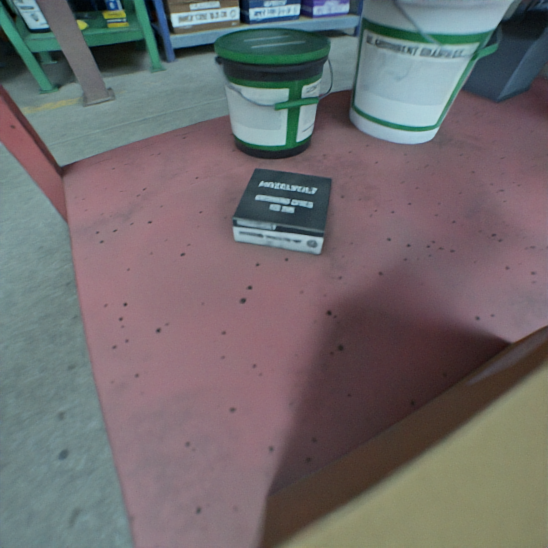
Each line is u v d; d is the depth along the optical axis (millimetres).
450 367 305
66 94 1279
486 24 414
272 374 303
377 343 324
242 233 394
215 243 410
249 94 432
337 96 736
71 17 986
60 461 409
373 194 480
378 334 330
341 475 154
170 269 383
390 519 85
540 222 452
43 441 424
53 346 521
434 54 436
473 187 505
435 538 82
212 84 1305
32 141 450
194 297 358
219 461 253
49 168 493
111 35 1263
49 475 398
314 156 546
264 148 515
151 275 377
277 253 400
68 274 625
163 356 313
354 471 144
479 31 418
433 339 326
